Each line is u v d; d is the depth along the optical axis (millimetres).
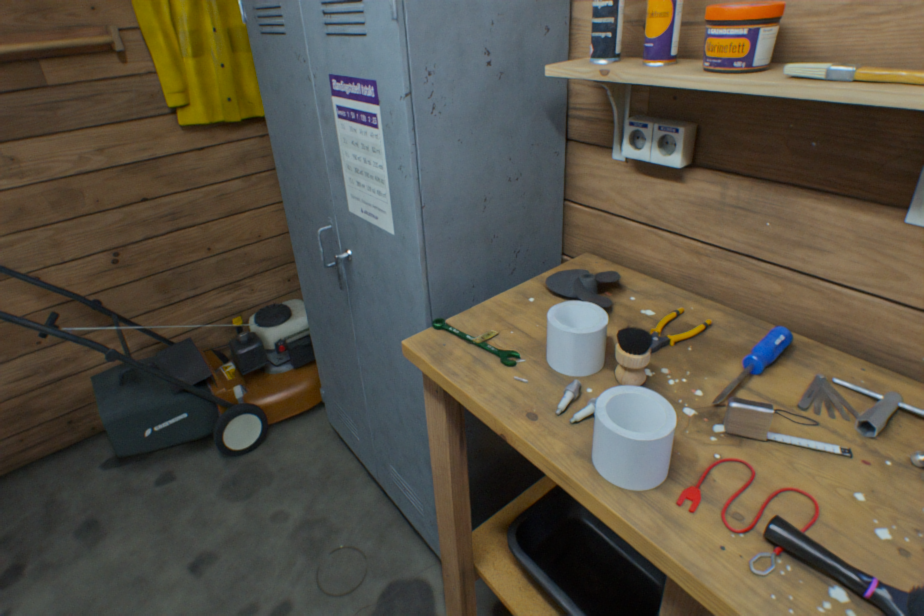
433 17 930
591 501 690
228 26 1965
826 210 862
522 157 1173
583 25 1120
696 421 782
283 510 1817
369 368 1528
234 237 2306
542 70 1127
